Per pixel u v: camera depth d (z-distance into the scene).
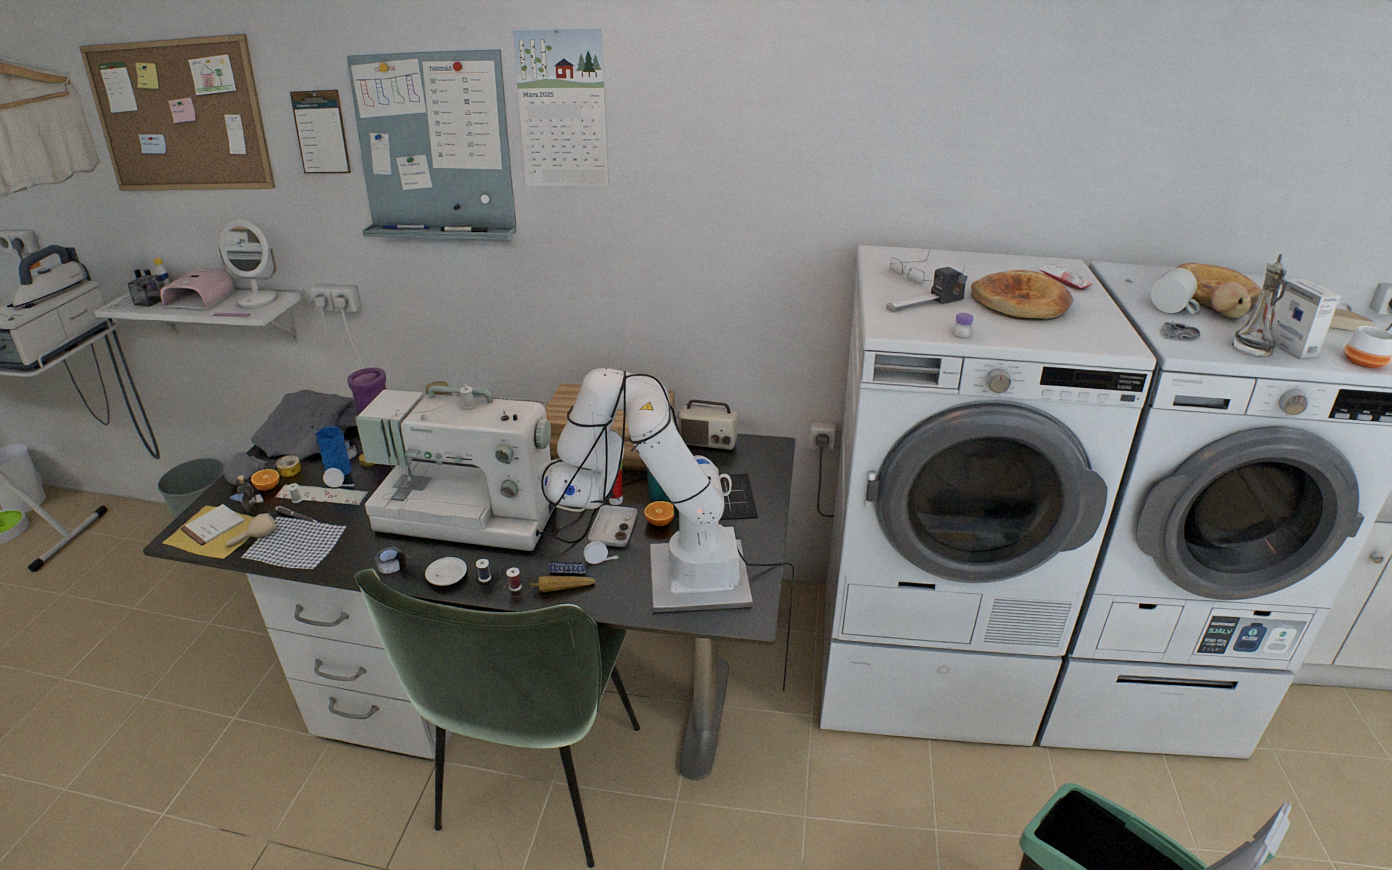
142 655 2.445
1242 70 1.821
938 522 1.913
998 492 2.162
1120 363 1.578
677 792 2.071
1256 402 1.566
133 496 3.197
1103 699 2.016
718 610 1.667
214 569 2.825
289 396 2.297
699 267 2.315
